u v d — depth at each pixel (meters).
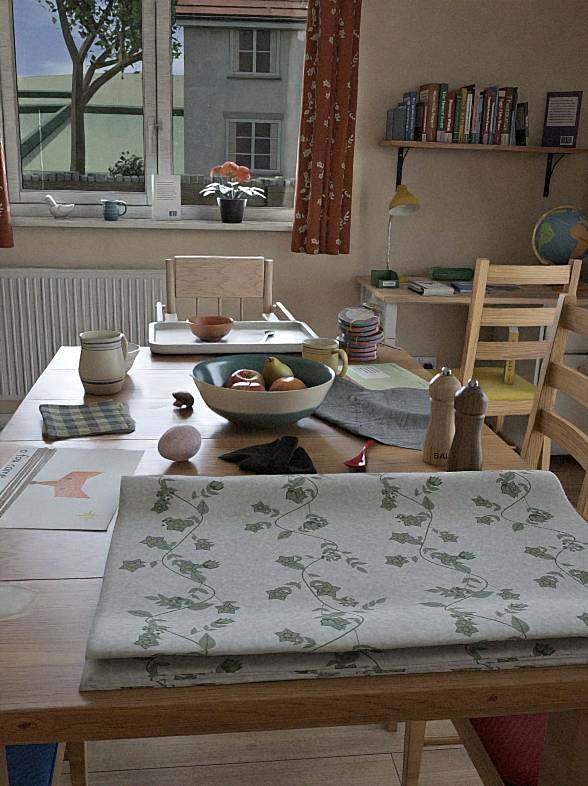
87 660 0.759
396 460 1.304
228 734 1.720
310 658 0.764
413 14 3.267
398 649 0.783
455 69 3.353
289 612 0.833
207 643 0.748
